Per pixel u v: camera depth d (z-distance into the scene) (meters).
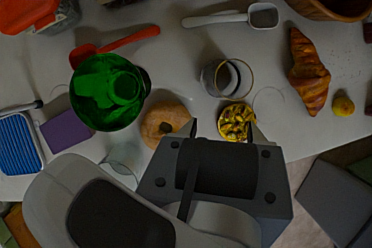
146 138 0.313
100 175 0.052
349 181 0.741
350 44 0.231
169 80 0.310
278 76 0.276
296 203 1.189
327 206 0.835
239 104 0.289
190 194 0.083
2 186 0.435
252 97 0.293
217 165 0.091
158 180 0.106
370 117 0.248
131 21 0.297
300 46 0.233
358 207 0.625
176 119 0.295
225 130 0.301
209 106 0.309
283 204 0.075
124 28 0.302
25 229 0.619
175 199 0.095
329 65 0.251
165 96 0.317
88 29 0.311
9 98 0.369
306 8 0.207
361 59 0.231
